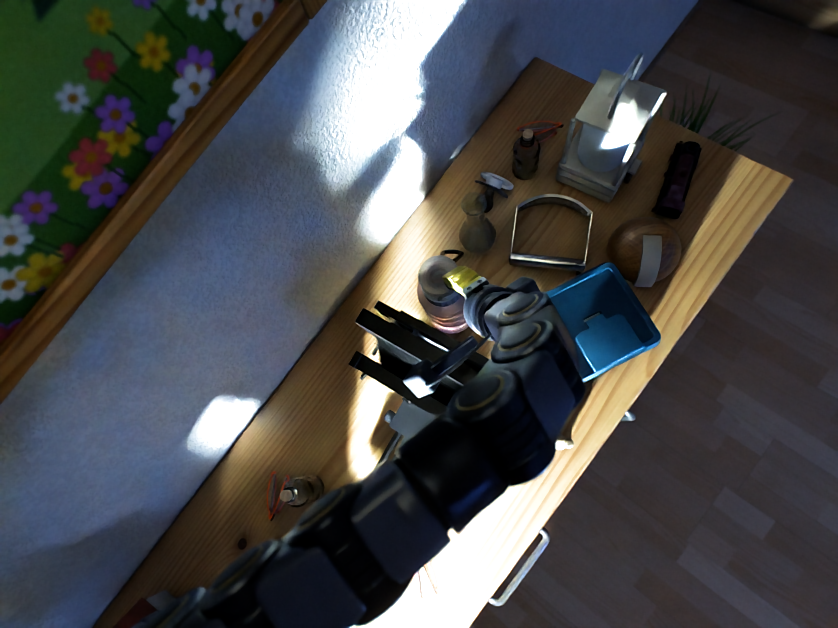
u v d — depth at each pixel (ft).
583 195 2.424
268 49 1.165
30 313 1.102
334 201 1.948
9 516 1.523
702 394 4.641
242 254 1.683
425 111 2.093
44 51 0.836
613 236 2.285
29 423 1.364
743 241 2.215
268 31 1.140
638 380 2.181
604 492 4.636
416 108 2.020
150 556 2.490
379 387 2.430
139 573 2.483
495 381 0.893
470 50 2.085
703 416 4.597
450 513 0.807
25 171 0.924
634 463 4.636
